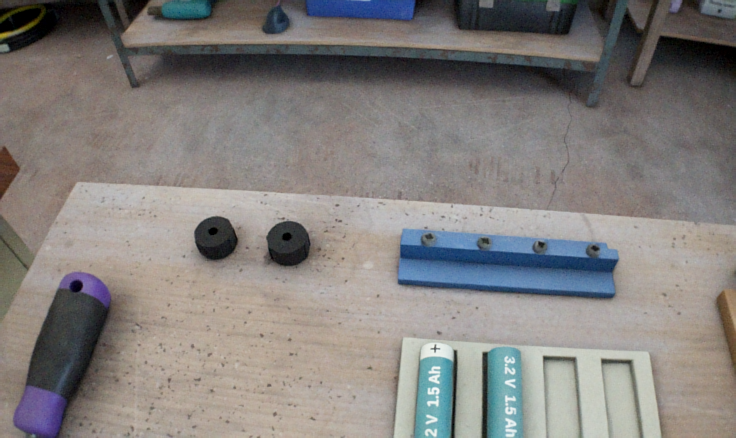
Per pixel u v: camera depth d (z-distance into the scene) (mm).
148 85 1951
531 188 1557
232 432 274
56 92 1972
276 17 1726
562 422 267
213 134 1752
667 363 288
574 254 315
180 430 275
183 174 1639
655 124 1731
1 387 289
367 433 273
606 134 1700
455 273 326
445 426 254
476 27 1729
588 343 299
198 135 1752
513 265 328
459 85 1873
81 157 1715
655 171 1591
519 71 1922
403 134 1717
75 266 345
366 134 1722
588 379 276
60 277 339
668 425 265
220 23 1831
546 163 1621
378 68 1950
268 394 287
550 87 1861
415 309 318
